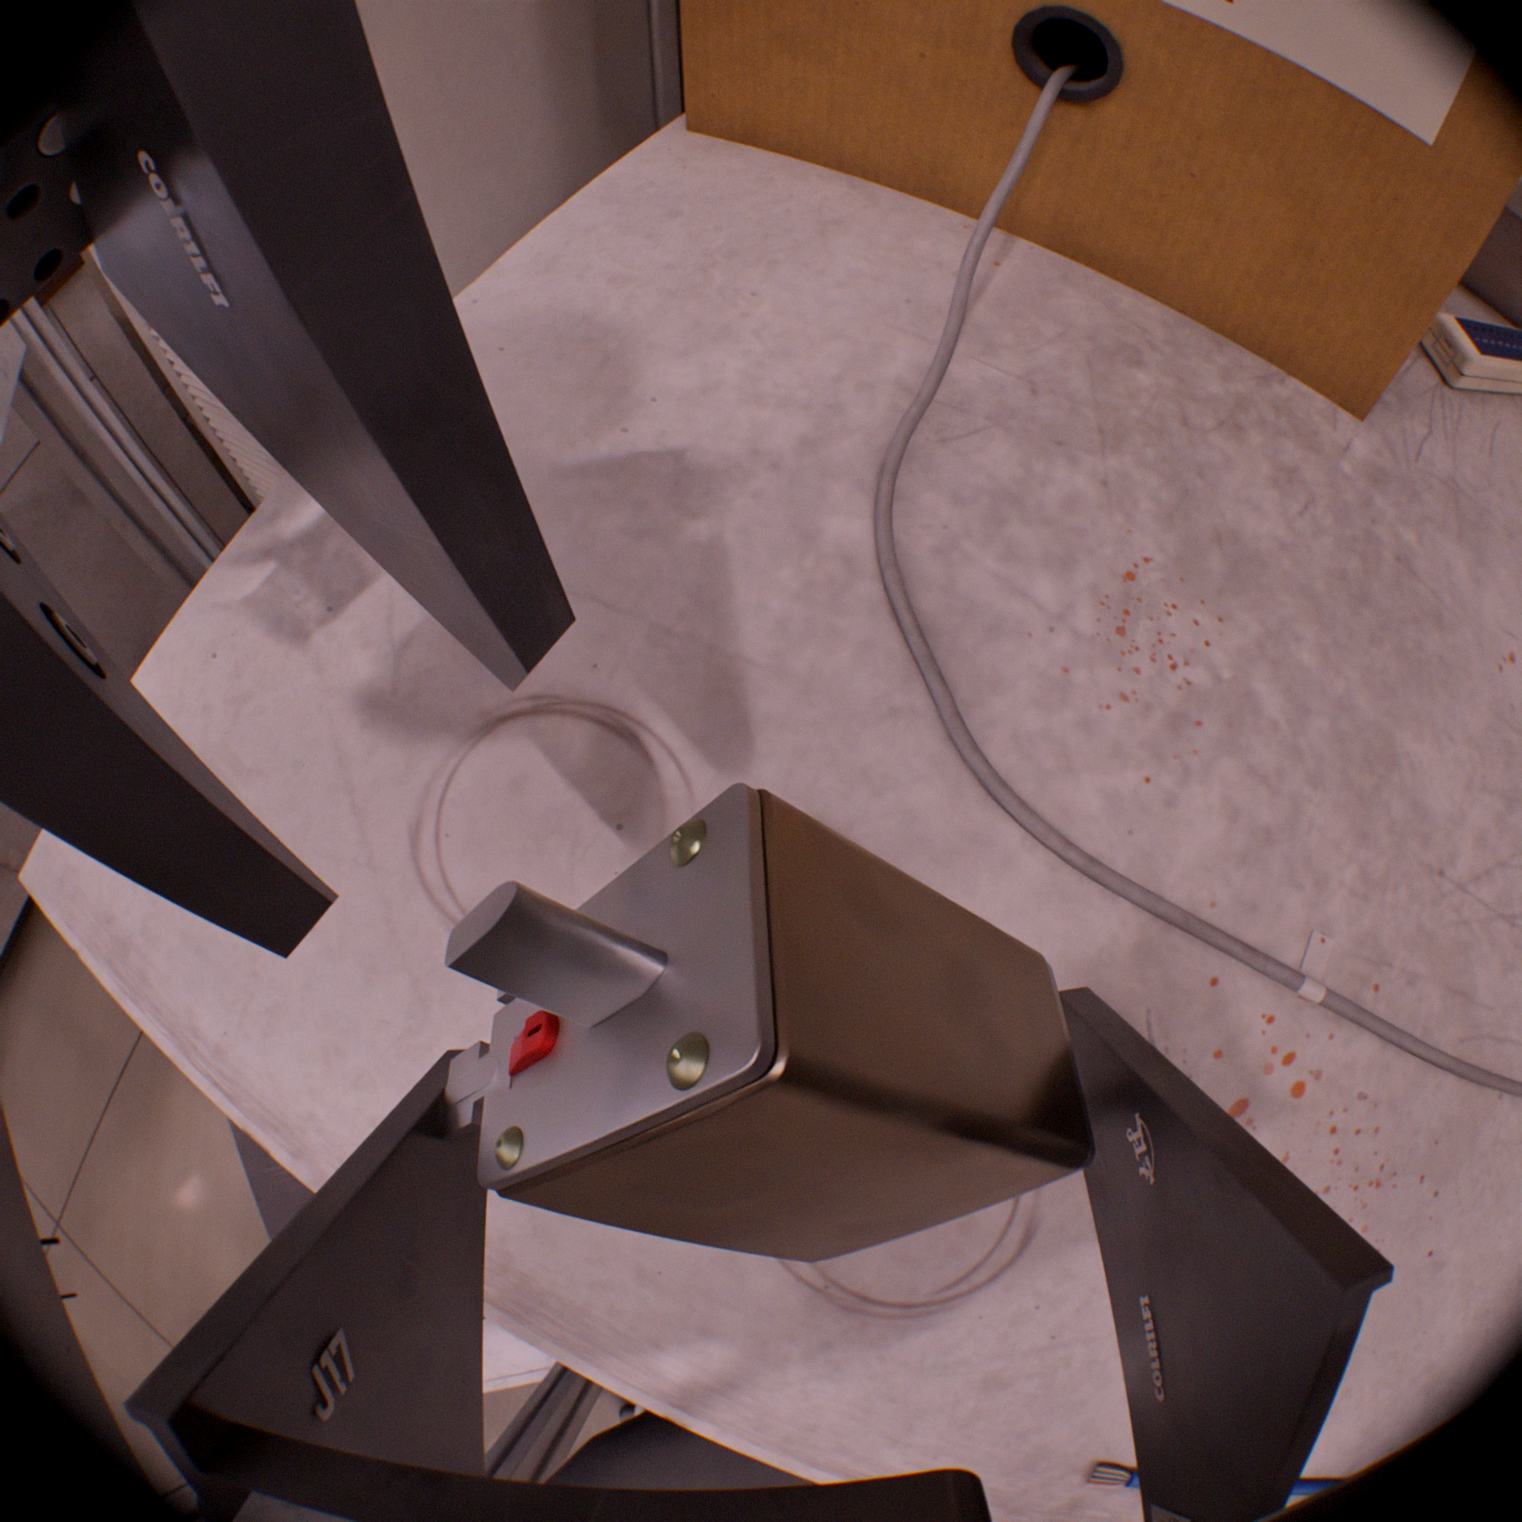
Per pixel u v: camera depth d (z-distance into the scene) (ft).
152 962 0.718
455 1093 0.312
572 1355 0.604
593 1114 0.238
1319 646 0.862
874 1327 0.619
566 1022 0.276
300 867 0.228
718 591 0.872
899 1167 0.252
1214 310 1.018
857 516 0.907
